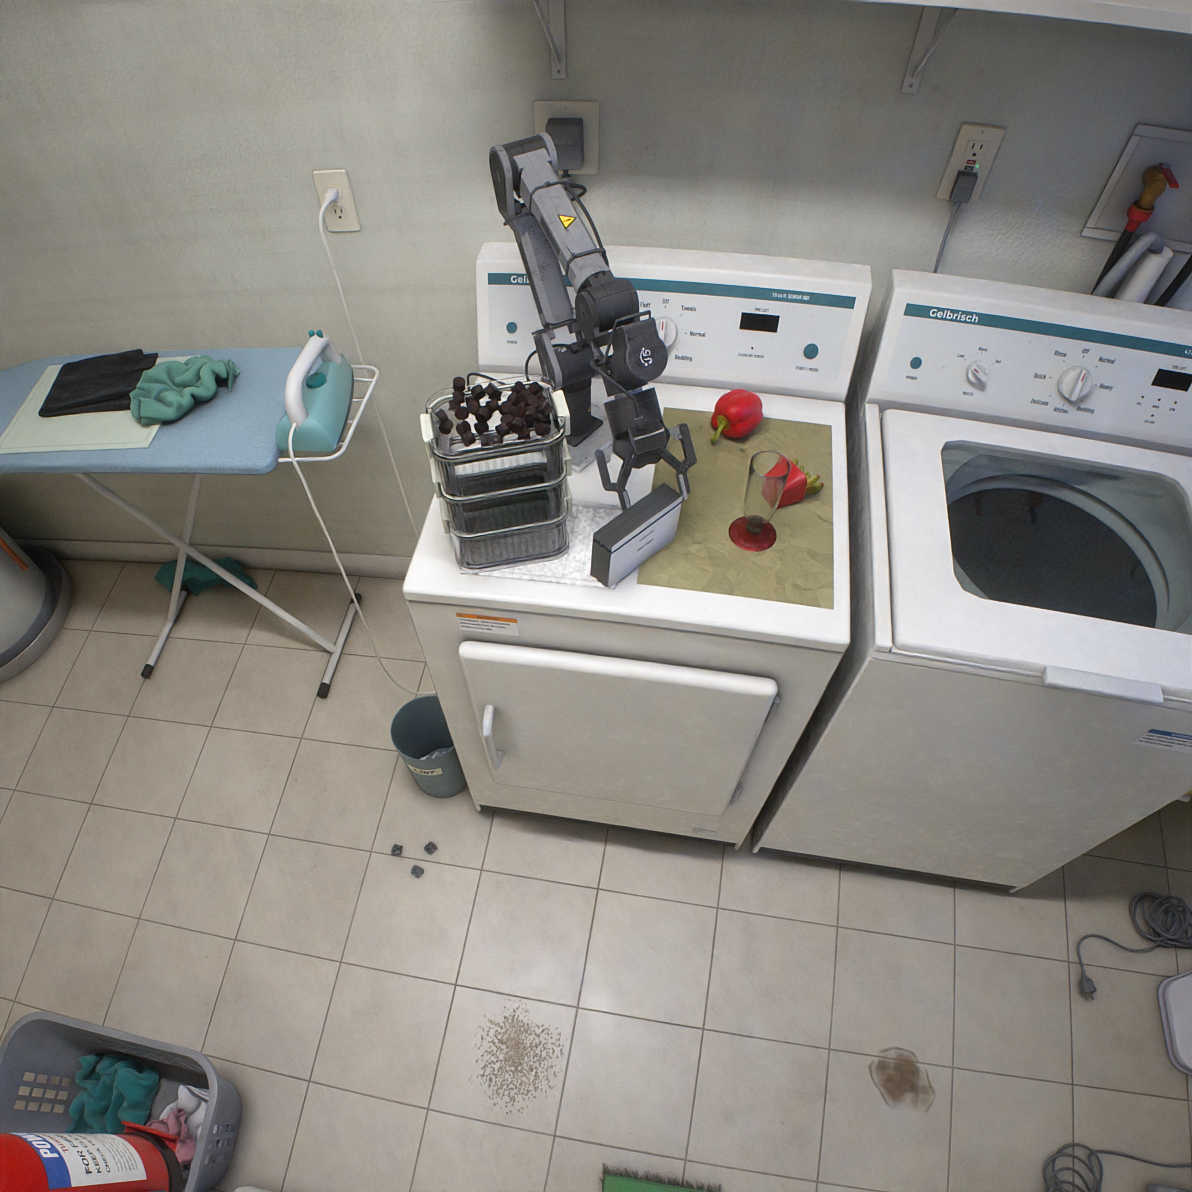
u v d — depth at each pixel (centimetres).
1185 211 96.5
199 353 148.3
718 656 112.3
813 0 86.0
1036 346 107.2
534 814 190.6
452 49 99.8
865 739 124.6
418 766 180.2
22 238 138.8
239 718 215.2
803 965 174.9
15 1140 73.6
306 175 121.5
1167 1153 150.0
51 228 136.2
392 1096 171.4
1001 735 114.2
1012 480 122.5
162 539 233.5
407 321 147.7
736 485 115.0
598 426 120.5
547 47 97.7
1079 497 120.1
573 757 146.0
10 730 222.2
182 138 117.3
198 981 185.7
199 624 230.7
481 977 180.6
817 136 101.7
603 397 125.6
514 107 106.4
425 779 188.0
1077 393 108.1
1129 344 103.2
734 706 117.7
